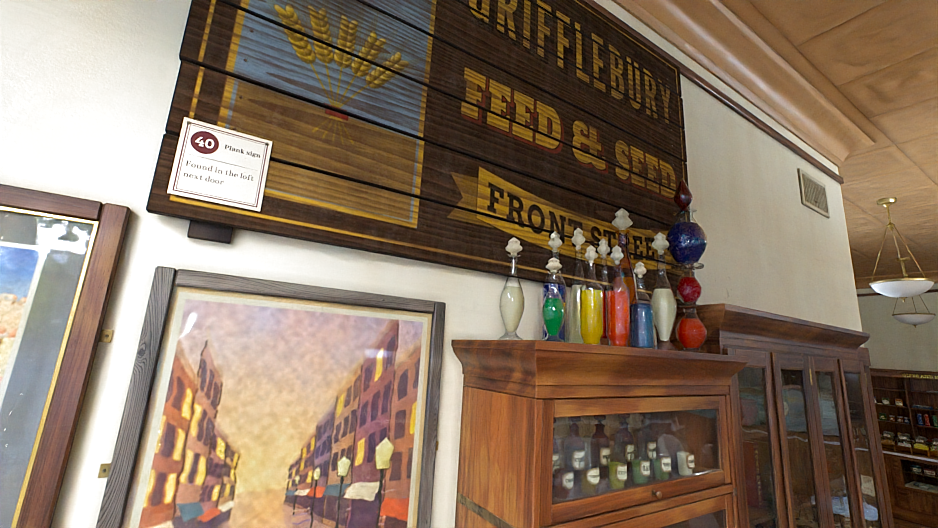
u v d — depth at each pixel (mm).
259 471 859
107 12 848
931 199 4190
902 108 2792
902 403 7068
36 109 768
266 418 880
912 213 4562
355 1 1106
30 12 785
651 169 1738
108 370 765
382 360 1035
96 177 798
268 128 938
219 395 842
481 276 1244
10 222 721
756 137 2492
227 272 891
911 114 2847
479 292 1232
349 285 1029
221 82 900
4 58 756
